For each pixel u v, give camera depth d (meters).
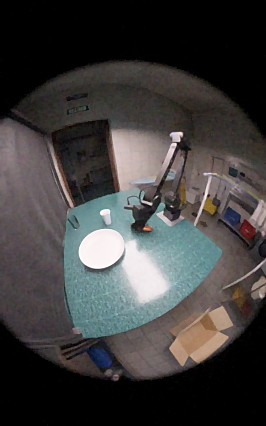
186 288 0.288
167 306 0.249
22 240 0.199
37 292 0.161
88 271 0.416
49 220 0.483
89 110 0.619
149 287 0.332
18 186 0.207
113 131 1.031
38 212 0.361
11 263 0.111
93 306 0.276
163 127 1.195
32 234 0.273
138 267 0.416
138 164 1.565
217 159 1.288
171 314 0.653
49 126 0.534
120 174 1.552
